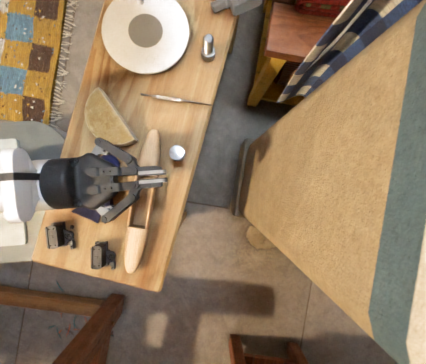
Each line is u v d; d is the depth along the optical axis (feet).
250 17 3.611
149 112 1.747
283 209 1.346
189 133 1.760
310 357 3.691
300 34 1.919
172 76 1.752
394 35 0.668
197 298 3.614
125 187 1.116
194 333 3.616
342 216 0.772
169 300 3.597
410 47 0.602
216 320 3.628
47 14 3.467
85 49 3.517
